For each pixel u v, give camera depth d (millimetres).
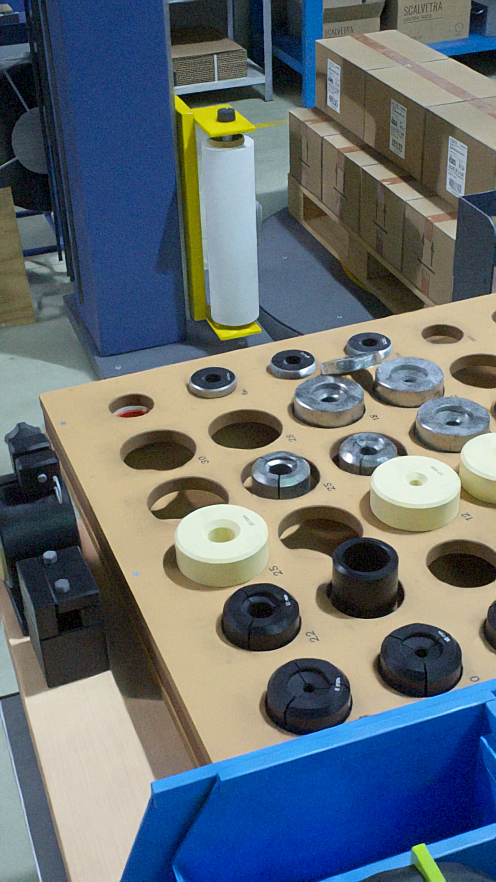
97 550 1203
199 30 5521
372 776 759
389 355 1410
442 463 1156
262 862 767
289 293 3527
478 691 766
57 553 1056
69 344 3450
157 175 3018
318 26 5041
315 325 3345
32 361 3370
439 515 1110
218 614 1027
